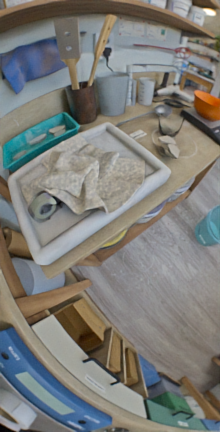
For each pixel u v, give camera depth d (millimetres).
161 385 390
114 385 155
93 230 304
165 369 597
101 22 207
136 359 535
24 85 281
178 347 705
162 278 985
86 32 216
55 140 413
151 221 1038
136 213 353
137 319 843
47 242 283
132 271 1010
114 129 416
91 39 272
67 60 235
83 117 481
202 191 1331
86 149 391
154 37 340
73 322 720
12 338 114
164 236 1132
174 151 398
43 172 365
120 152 398
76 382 109
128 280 980
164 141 398
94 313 745
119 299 914
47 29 153
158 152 448
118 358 428
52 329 220
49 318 247
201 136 510
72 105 429
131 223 350
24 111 383
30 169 359
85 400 73
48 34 175
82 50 304
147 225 1025
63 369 126
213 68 1266
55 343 186
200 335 738
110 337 574
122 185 309
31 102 374
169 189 385
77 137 397
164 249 1085
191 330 772
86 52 320
